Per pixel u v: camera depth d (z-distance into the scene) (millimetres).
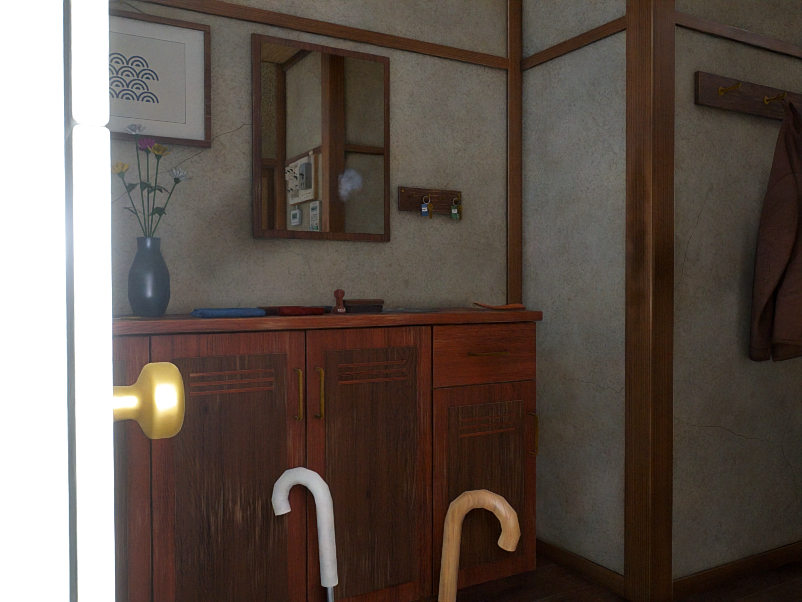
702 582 2232
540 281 2530
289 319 1768
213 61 2055
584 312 2345
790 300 2202
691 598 2185
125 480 1594
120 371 1585
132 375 1600
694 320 2208
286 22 2151
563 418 2437
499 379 2114
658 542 2125
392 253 2359
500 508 947
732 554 2320
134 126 1774
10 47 192
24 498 195
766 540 2410
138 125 1770
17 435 194
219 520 1701
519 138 2600
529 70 2567
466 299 2510
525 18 2583
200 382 1672
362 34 2278
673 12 2121
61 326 199
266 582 1762
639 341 2131
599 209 2282
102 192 204
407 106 2379
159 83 1973
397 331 1939
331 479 1845
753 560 2360
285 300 2176
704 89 2185
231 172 2087
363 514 1893
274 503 1089
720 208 2262
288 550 1792
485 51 2534
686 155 2178
